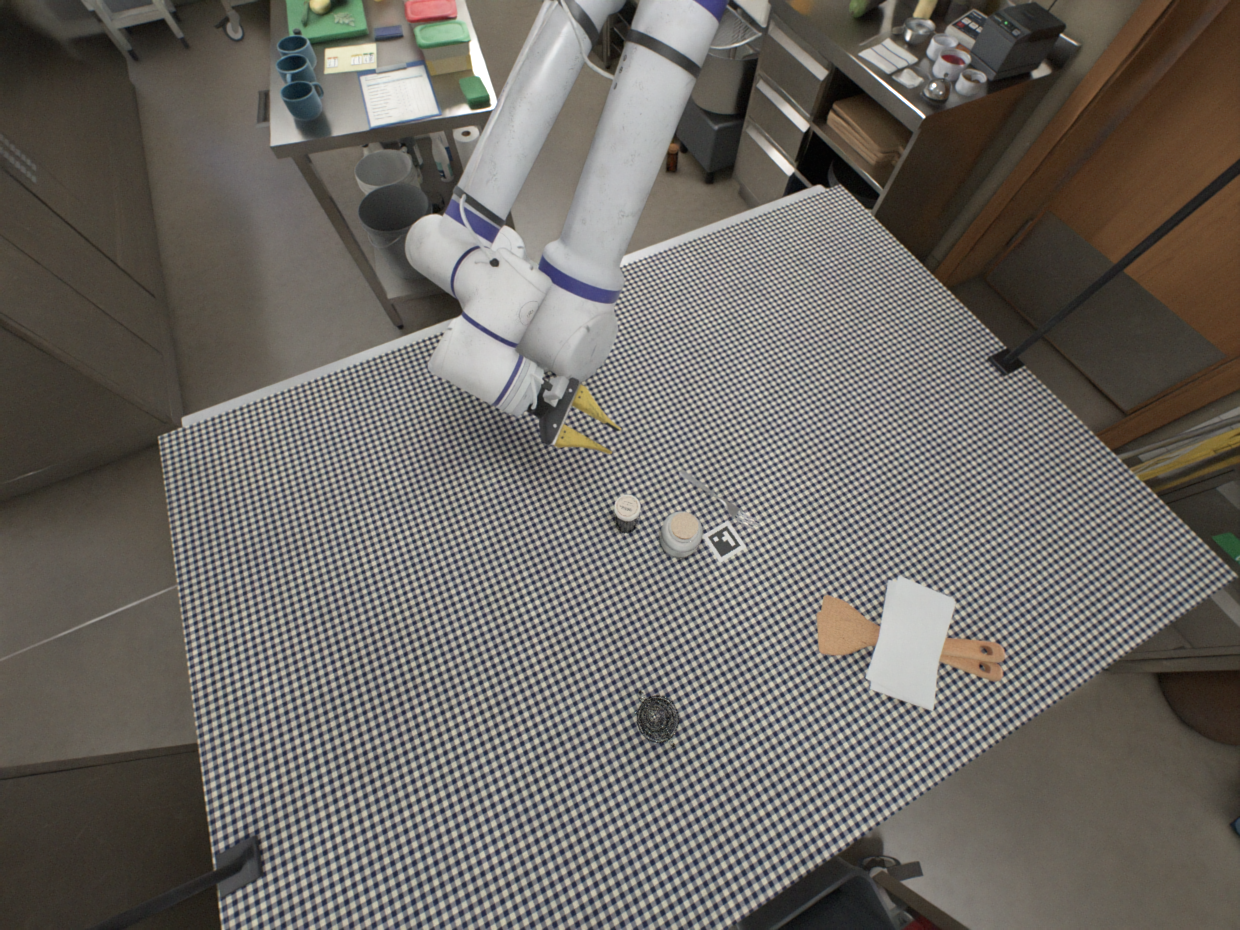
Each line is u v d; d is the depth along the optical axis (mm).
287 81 1546
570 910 776
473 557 1008
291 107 1505
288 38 1633
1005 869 1498
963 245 2250
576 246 850
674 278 1326
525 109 746
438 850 807
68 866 1008
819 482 1082
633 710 894
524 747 868
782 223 1416
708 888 788
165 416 1931
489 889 786
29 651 1739
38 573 1852
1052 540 1030
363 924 768
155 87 3126
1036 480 1087
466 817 826
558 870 797
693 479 1079
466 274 780
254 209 2671
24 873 937
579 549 1017
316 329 2336
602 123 773
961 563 1009
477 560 1006
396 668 921
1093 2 1578
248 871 785
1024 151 1908
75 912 986
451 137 2624
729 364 1211
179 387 2196
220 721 883
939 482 1083
